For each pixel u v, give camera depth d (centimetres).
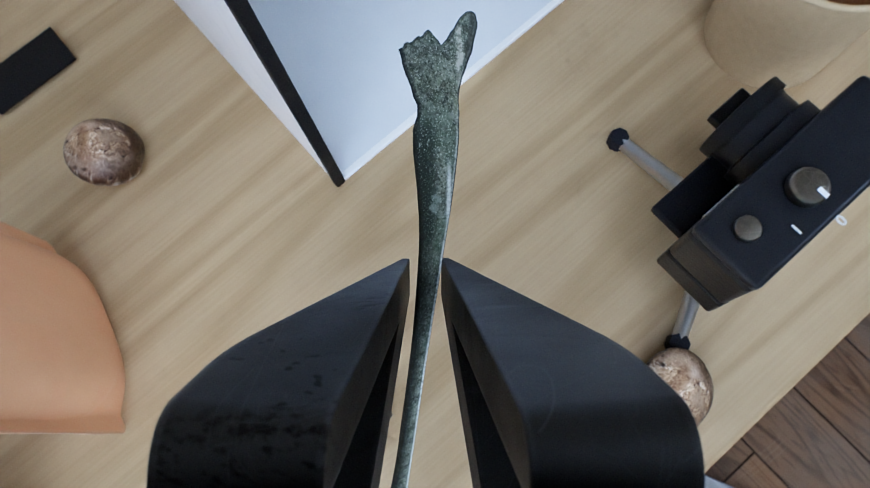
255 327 40.2
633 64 43.0
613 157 41.5
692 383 34.5
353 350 9.1
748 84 41.9
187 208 42.5
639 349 38.4
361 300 11.3
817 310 38.3
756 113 30.7
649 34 43.5
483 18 44.1
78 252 42.2
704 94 42.1
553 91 42.9
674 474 7.0
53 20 46.8
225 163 43.1
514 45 43.9
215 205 42.4
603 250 40.0
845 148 28.8
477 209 41.2
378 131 42.5
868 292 38.3
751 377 37.6
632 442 7.1
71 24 46.6
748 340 38.1
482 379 9.8
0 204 43.4
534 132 42.2
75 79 45.4
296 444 7.0
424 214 12.8
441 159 12.7
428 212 12.8
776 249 27.9
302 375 8.2
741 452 107.3
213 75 44.8
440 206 12.9
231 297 40.8
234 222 42.0
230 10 24.2
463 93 43.3
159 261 41.7
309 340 9.4
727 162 32.5
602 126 42.0
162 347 40.2
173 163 43.3
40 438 39.3
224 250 41.6
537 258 40.1
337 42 44.3
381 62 43.7
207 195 42.6
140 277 41.5
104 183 40.7
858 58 42.1
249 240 41.6
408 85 43.2
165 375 39.8
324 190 42.2
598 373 8.2
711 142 32.1
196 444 7.0
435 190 12.8
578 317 39.1
